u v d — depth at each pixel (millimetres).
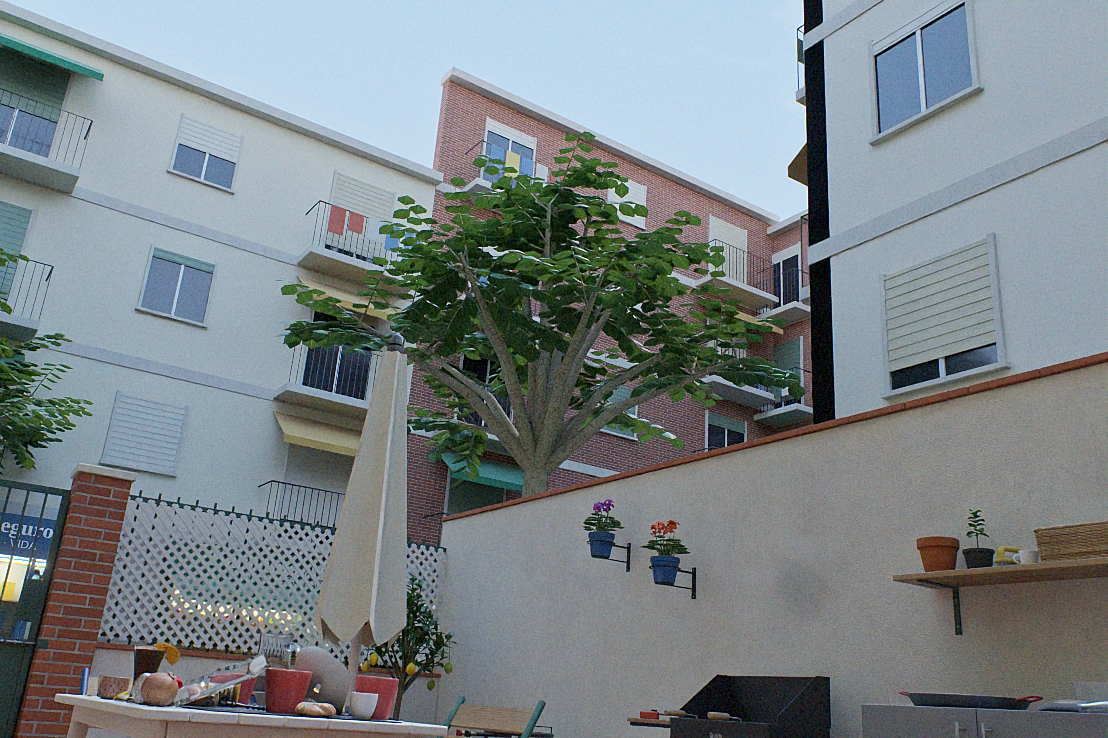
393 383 4093
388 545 3874
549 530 6218
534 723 2690
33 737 5419
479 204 10564
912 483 4039
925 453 4023
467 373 11100
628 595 5398
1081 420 3510
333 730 2170
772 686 4233
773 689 4224
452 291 9460
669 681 4955
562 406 9663
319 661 2319
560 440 9786
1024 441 3672
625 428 12084
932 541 3670
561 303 8820
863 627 4065
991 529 3695
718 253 9983
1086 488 3434
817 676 3958
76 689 5594
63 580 5692
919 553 3930
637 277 9644
